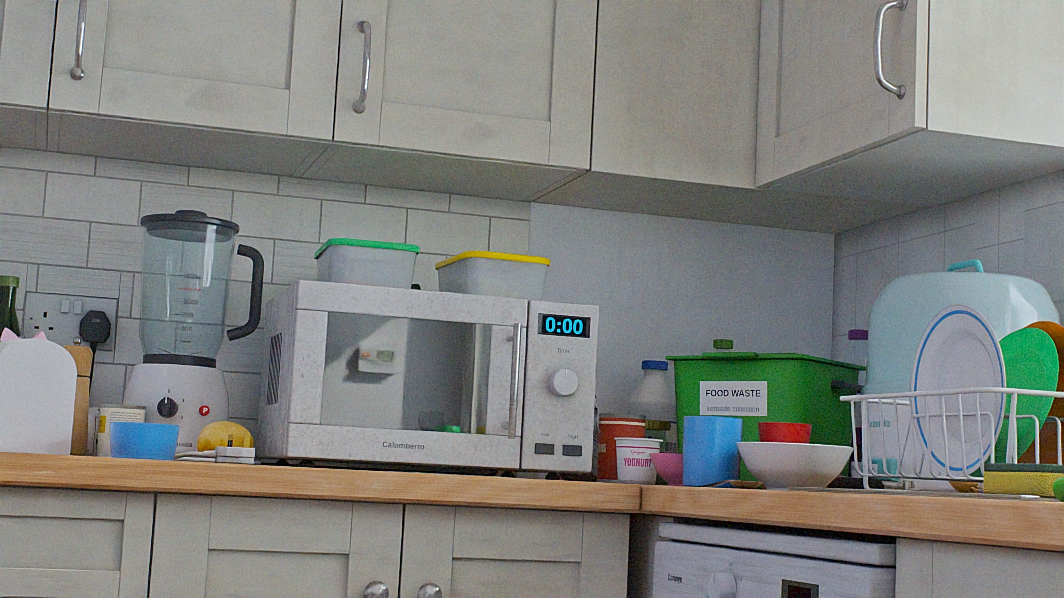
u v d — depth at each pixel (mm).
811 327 2990
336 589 2100
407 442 2272
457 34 2495
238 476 2029
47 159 2592
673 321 2905
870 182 2515
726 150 2610
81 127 2399
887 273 2818
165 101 2338
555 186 2681
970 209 2578
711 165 2599
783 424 2184
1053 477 1517
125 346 2599
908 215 2765
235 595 2059
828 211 2787
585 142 2533
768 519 1810
